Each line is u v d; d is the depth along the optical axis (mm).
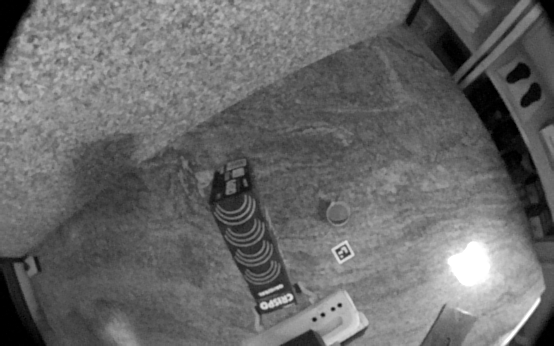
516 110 706
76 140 501
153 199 771
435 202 761
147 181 783
